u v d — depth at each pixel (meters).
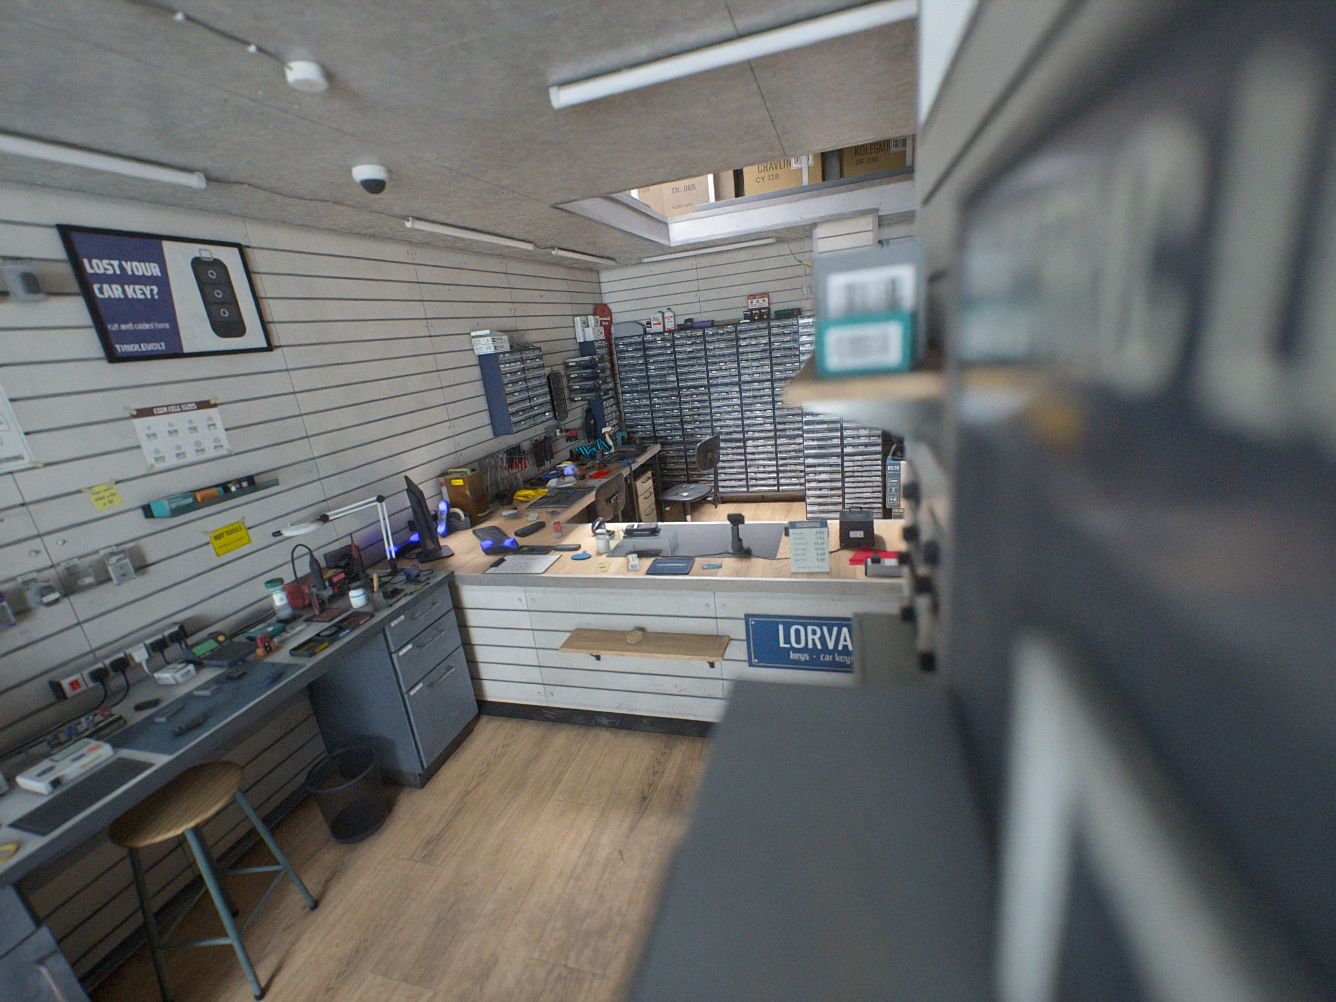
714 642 2.412
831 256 0.559
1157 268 0.119
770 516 5.529
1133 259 0.129
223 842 2.256
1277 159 0.086
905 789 0.316
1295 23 0.082
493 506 3.741
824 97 1.823
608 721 2.801
